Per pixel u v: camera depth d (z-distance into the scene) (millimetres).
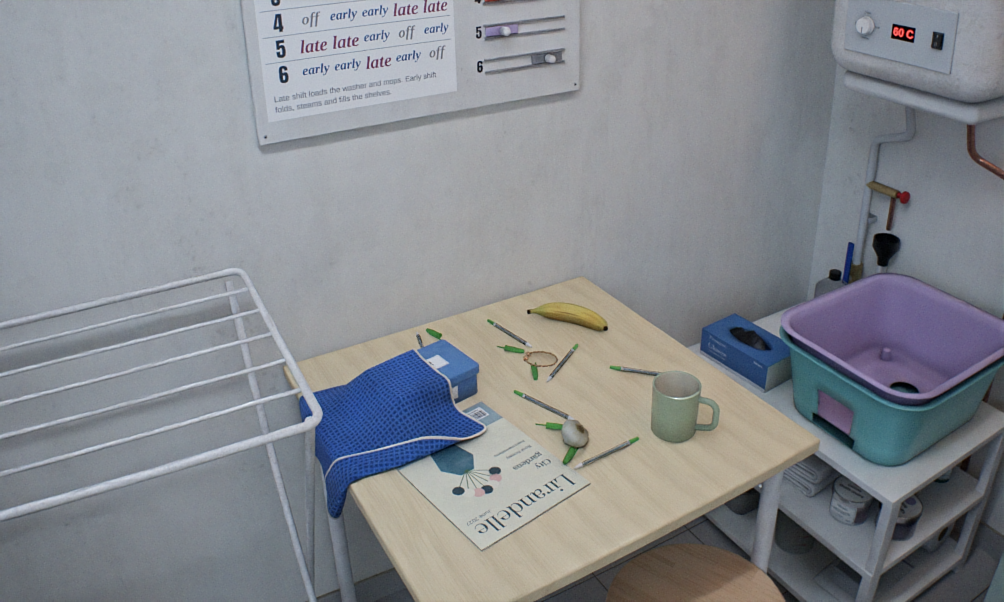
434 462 1253
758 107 1972
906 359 1871
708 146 1927
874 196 2054
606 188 1806
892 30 1540
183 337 1417
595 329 1611
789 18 1930
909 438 1515
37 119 1179
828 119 2128
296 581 1726
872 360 1882
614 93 1732
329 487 1250
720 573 1378
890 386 1827
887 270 2060
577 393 1425
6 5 1105
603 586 1890
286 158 1412
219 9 1271
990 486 1753
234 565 1629
